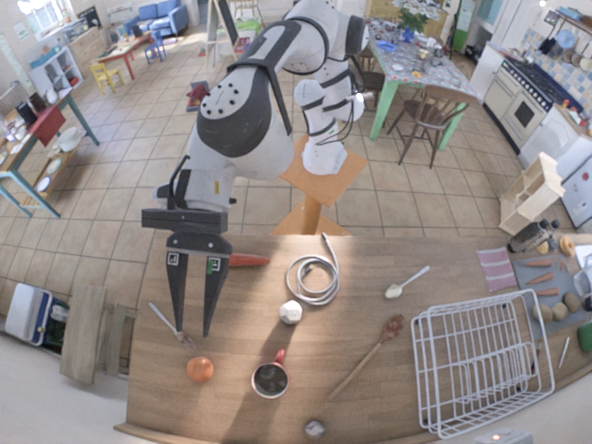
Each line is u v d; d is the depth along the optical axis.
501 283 0.665
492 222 1.879
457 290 0.665
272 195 1.946
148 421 0.452
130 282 1.527
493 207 1.969
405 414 0.487
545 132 1.873
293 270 0.697
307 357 0.574
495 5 2.891
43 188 1.655
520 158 2.364
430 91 1.492
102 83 3.158
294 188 1.987
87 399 0.537
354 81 0.691
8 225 1.693
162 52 3.649
